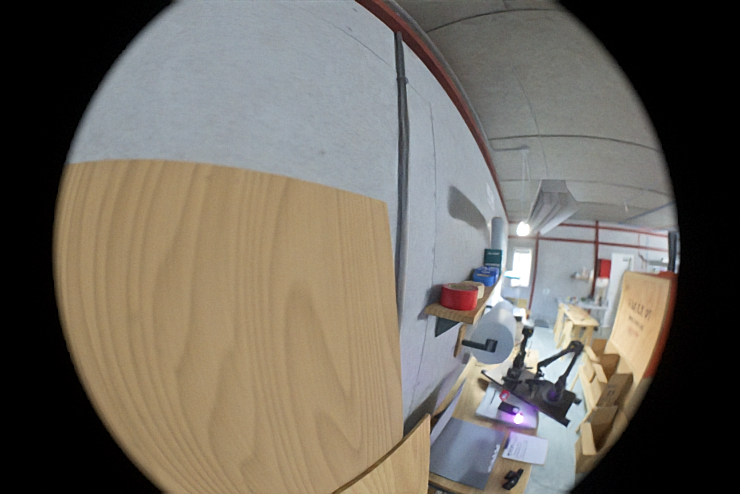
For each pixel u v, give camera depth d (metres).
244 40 0.128
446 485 0.352
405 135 0.402
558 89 0.440
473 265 1.018
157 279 0.094
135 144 0.076
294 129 0.231
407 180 0.407
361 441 0.214
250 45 0.139
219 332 0.130
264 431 0.127
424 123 0.513
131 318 0.066
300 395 0.172
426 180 0.519
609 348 0.761
